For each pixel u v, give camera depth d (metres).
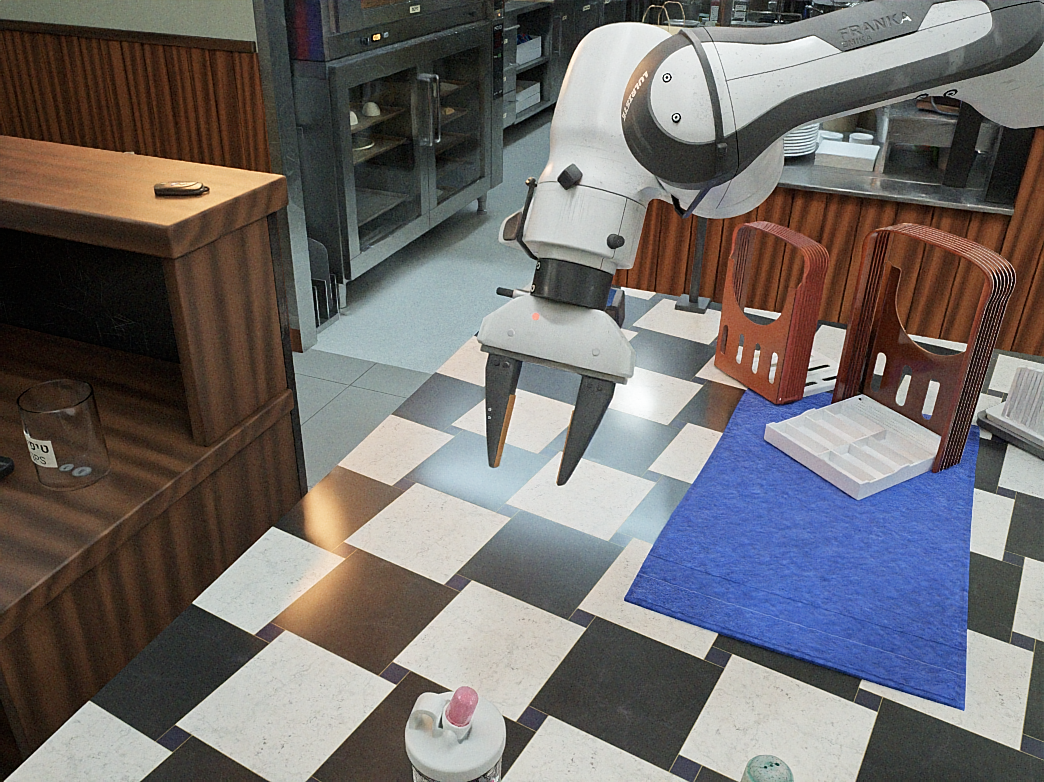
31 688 1.077
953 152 2.488
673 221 2.750
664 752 0.883
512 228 0.759
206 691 0.938
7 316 1.633
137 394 1.426
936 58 0.556
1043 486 1.294
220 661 0.974
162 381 1.464
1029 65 0.565
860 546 1.160
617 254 0.690
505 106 5.996
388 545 1.150
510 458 1.329
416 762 0.706
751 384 1.509
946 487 1.279
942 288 2.548
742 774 0.863
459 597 1.069
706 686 0.957
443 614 1.043
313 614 1.039
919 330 2.623
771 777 0.775
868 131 3.088
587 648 1.001
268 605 1.051
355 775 0.854
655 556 1.135
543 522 1.198
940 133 2.535
